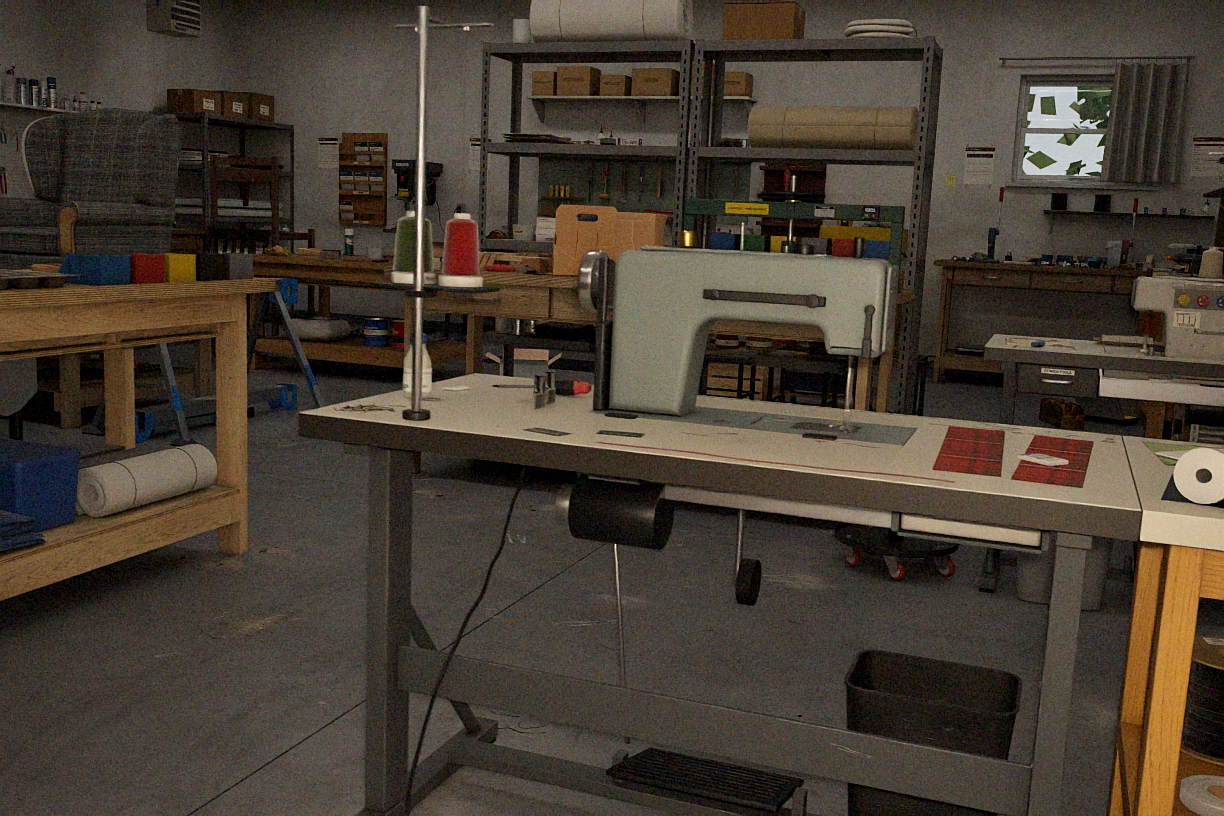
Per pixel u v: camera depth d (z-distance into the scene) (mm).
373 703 2018
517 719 2554
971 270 8550
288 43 11045
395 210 10867
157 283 3167
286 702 2590
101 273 2991
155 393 6109
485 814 2143
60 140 6123
